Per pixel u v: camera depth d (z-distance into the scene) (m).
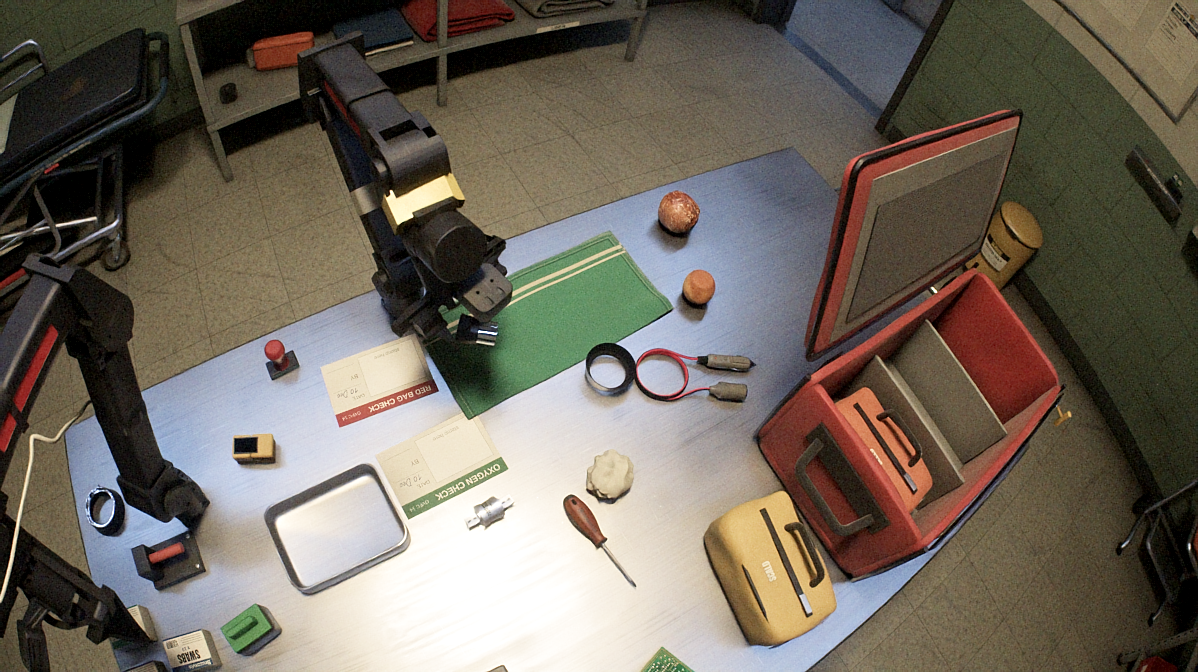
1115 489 1.939
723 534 0.717
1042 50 1.840
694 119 2.611
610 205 1.081
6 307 1.597
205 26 1.870
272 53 1.937
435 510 0.764
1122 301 1.910
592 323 0.945
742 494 0.838
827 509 0.703
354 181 0.747
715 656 0.712
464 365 0.876
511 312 0.934
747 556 0.693
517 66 2.639
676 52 2.895
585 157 2.372
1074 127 1.860
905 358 0.928
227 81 1.954
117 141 1.969
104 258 1.703
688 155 2.473
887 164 0.563
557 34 2.831
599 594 0.739
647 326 0.960
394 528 0.739
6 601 0.286
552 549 0.762
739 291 1.024
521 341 0.911
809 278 1.066
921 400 0.924
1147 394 1.873
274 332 0.855
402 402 0.833
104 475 0.679
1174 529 1.772
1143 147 1.579
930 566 1.688
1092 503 1.887
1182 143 1.391
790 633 0.650
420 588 0.707
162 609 0.608
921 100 2.540
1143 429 1.922
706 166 2.454
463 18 2.175
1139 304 1.826
